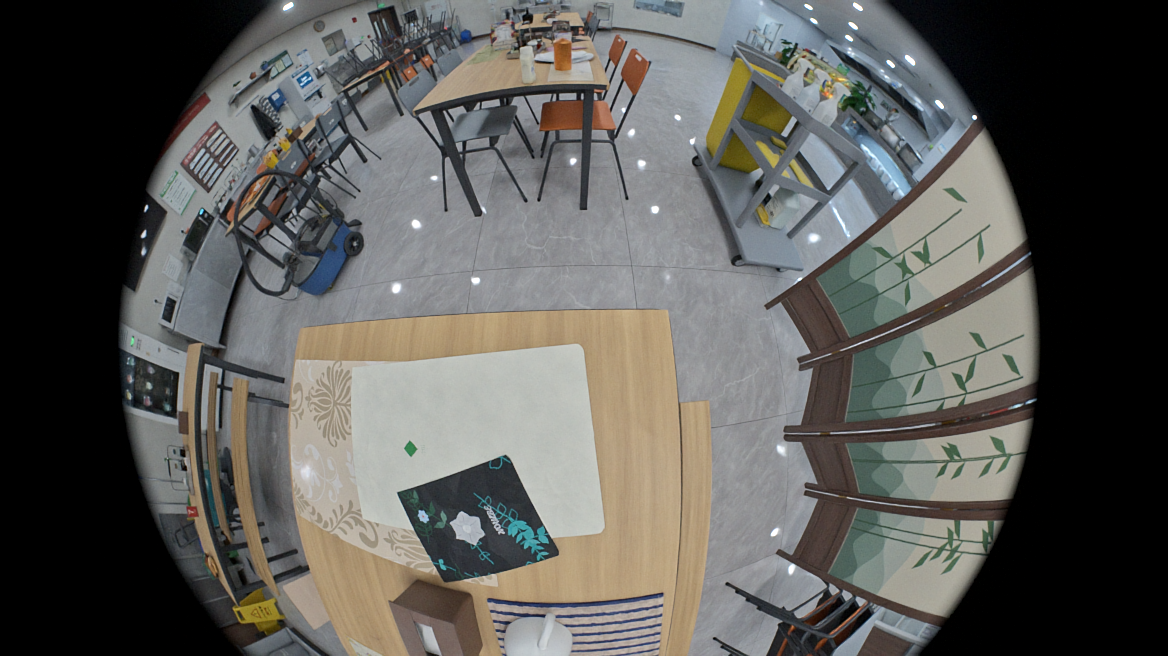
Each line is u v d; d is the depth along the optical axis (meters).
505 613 0.235
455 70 0.731
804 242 1.371
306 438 0.291
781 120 0.821
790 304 1.028
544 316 0.362
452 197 1.378
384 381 0.328
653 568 0.266
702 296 1.208
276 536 0.657
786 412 1.049
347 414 0.311
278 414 0.952
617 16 3.145
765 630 0.642
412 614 0.164
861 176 1.776
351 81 1.204
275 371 1.032
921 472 0.253
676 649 0.400
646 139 1.583
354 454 0.293
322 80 1.330
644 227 1.315
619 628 0.229
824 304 0.828
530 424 0.321
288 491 0.810
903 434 0.348
